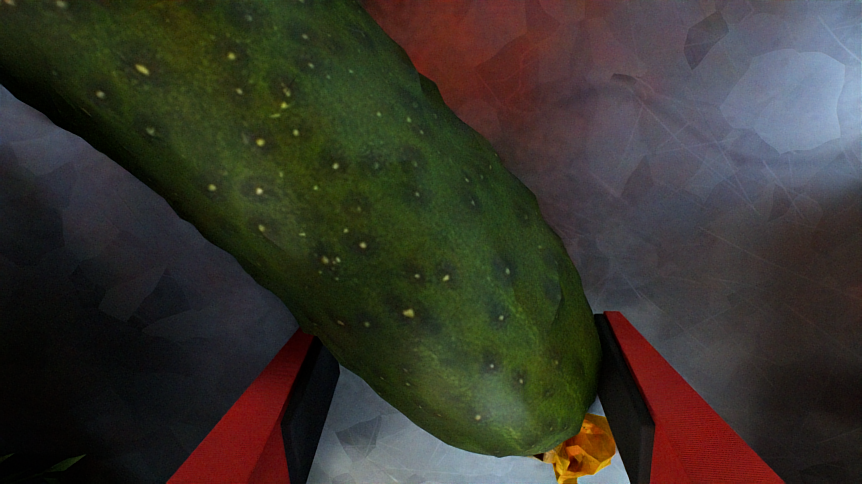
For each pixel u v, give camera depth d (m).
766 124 0.122
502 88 0.120
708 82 0.119
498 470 0.147
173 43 0.073
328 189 0.078
